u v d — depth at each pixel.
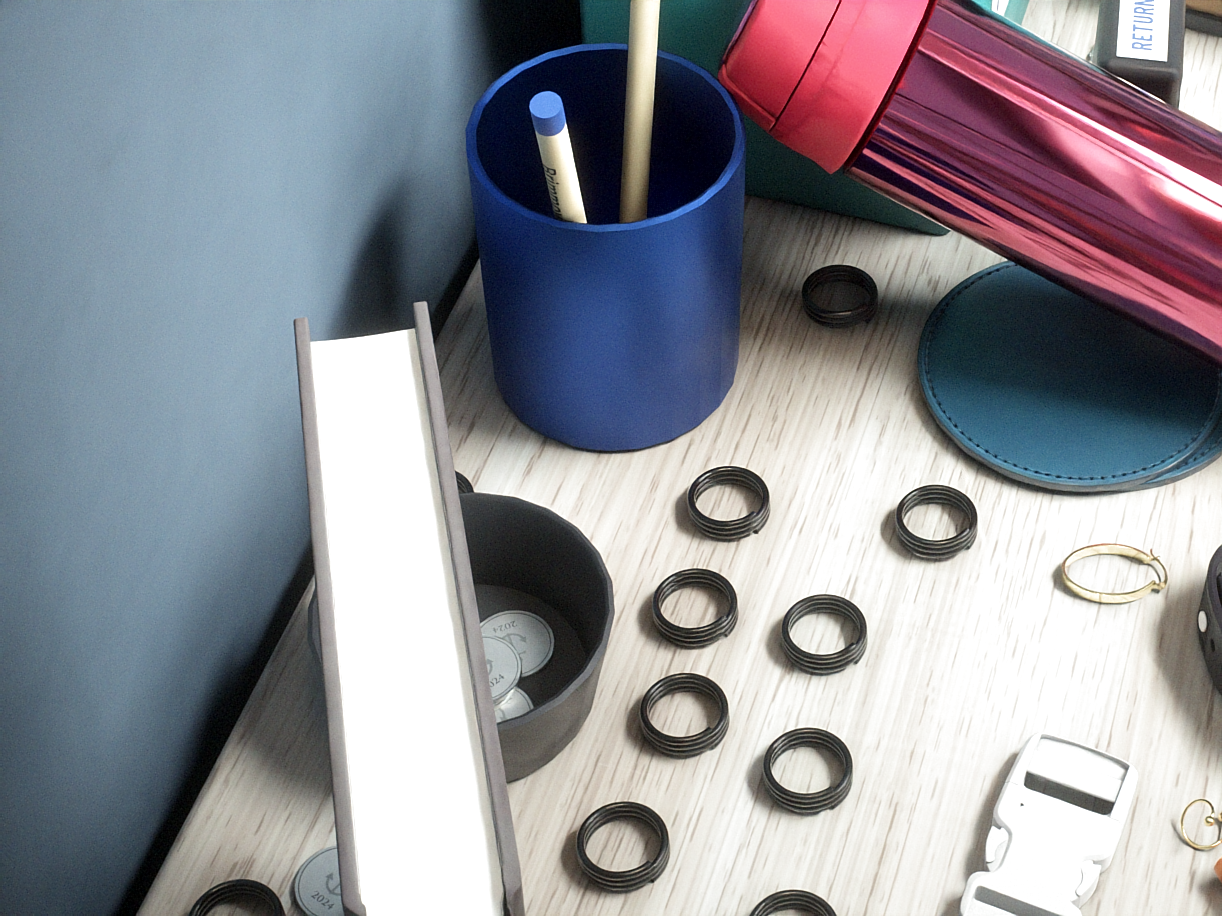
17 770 0.616
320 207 0.736
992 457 0.784
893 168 0.752
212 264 0.668
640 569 0.755
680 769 0.707
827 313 0.821
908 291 0.841
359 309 0.786
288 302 0.727
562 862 0.684
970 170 0.747
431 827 0.438
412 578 0.475
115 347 0.621
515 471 0.779
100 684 0.653
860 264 0.849
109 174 0.598
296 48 0.694
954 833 0.696
